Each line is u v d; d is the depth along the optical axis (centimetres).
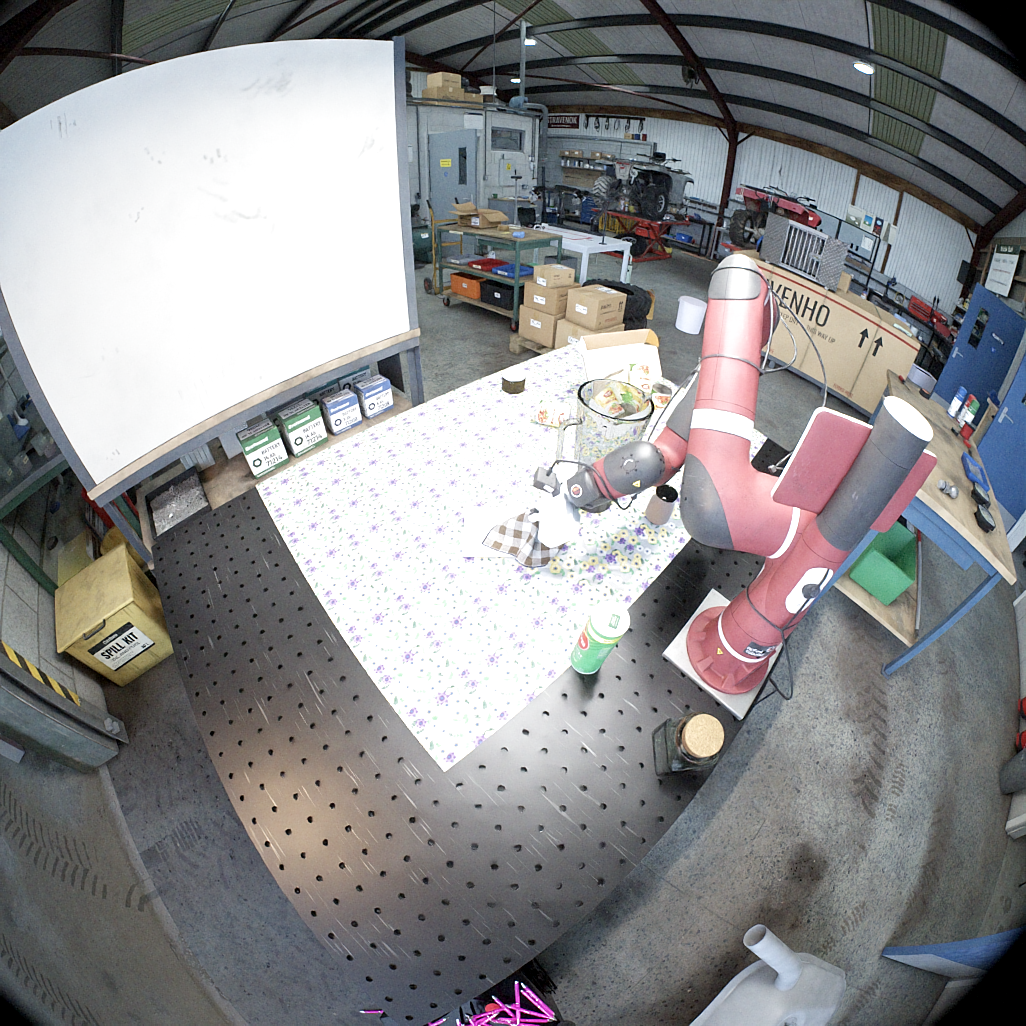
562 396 143.5
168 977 39.8
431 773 60.7
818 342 288.5
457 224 358.7
